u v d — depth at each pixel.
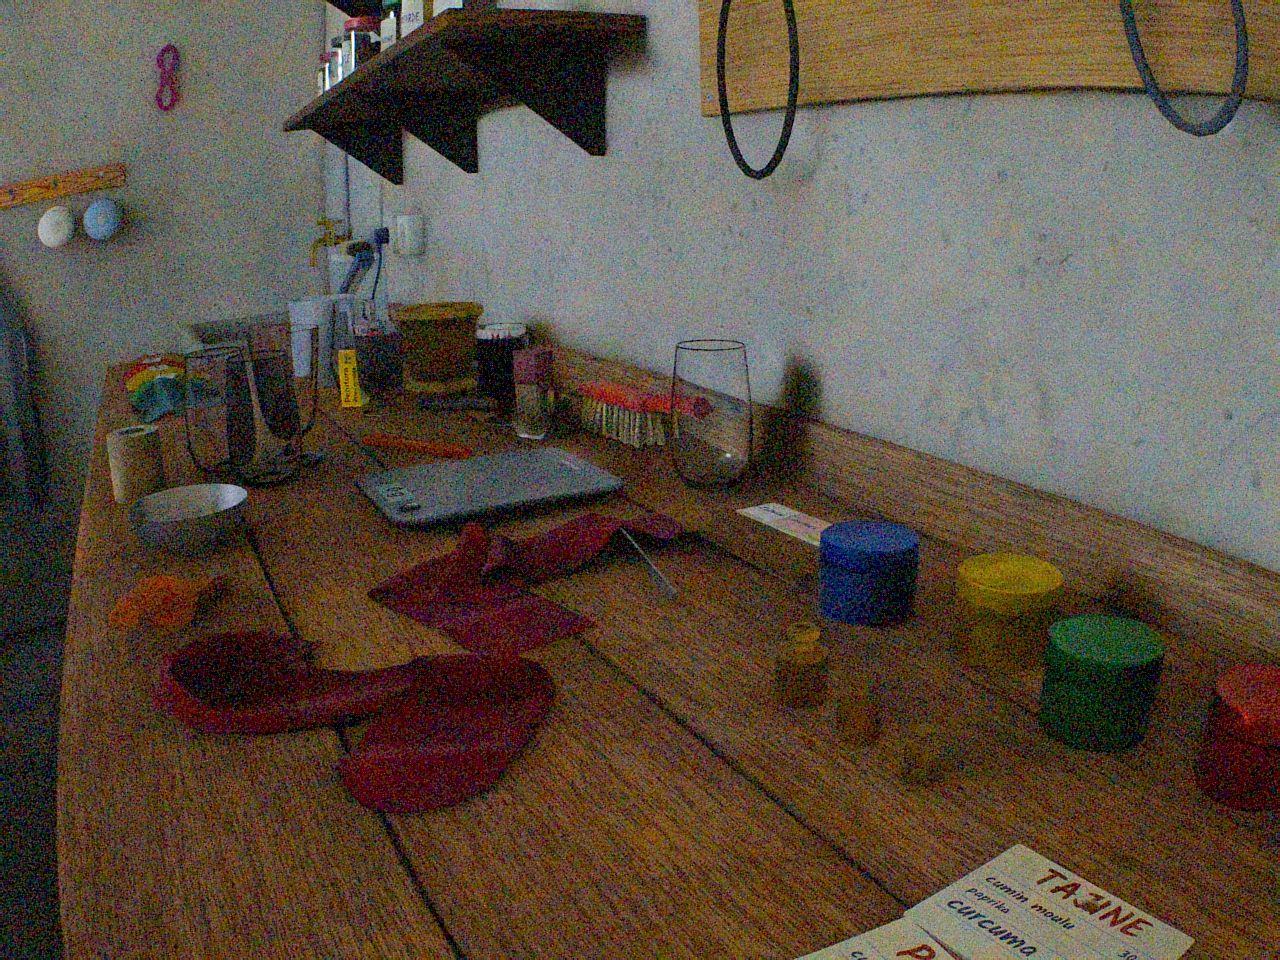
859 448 0.888
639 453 1.095
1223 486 0.579
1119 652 0.475
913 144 0.783
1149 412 0.627
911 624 0.647
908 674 0.578
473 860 0.417
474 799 0.464
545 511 0.901
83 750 0.489
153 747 0.499
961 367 0.785
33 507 2.650
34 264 2.476
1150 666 0.463
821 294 0.930
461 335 1.407
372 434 1.186
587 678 0.586
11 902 1.476
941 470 0.798
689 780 0.478
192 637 0.641
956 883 0.386
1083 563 0.678
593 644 0.632
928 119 0.761
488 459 1.012
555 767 0.492
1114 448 0.660
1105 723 0.471
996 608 0.566
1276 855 0.364
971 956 0.341
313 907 0.381
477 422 1.267
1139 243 0.606
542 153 1.438
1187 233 0.568
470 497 0.884
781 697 0.547
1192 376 0.588
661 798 0.464
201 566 0.775
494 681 0.543
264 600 0.706
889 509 0.864
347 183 2.545
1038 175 0.674
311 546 0.820
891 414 0.872
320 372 1.545
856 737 0.502
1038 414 0.720
